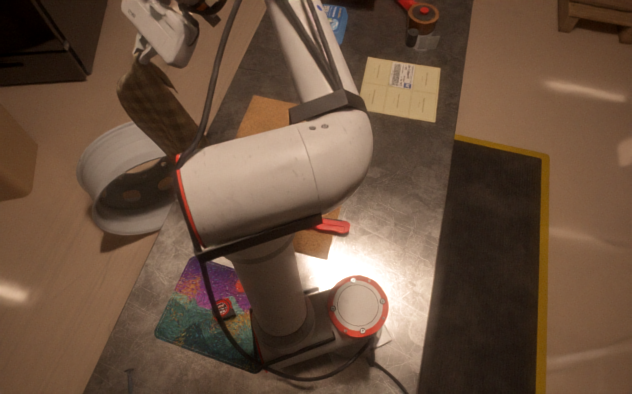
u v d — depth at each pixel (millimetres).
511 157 2107
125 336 960
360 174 481
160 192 1990
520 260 1856
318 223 492
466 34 1410
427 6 1394
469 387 1619
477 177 2054
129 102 904
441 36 1406
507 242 1896
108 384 914
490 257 1863
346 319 762
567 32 2525
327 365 930
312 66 517
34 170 2092
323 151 451
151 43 744
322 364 931
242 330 964
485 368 1651
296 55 533
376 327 755
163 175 1993
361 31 1418
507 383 1625
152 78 822
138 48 780
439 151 1192
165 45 724
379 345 940
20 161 1978
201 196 431
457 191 2018
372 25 1431
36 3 1914
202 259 465
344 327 755
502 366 1654
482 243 1894
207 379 918
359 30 1420
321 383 913
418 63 1349
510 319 1738
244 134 1218
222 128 1232
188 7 733
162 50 728
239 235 468
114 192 1861
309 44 516
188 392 906
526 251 1875
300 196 452
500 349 1683
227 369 927
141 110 919
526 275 1824
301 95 528
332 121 478
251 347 946
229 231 454
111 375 922
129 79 834
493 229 1926
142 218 1883
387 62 1350
